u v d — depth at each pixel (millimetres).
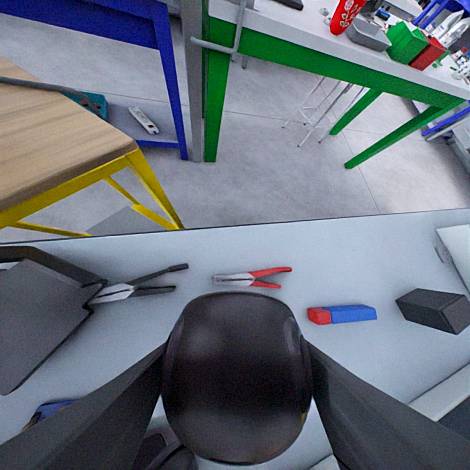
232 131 1351
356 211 1476
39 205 173
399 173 1863
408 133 1152
